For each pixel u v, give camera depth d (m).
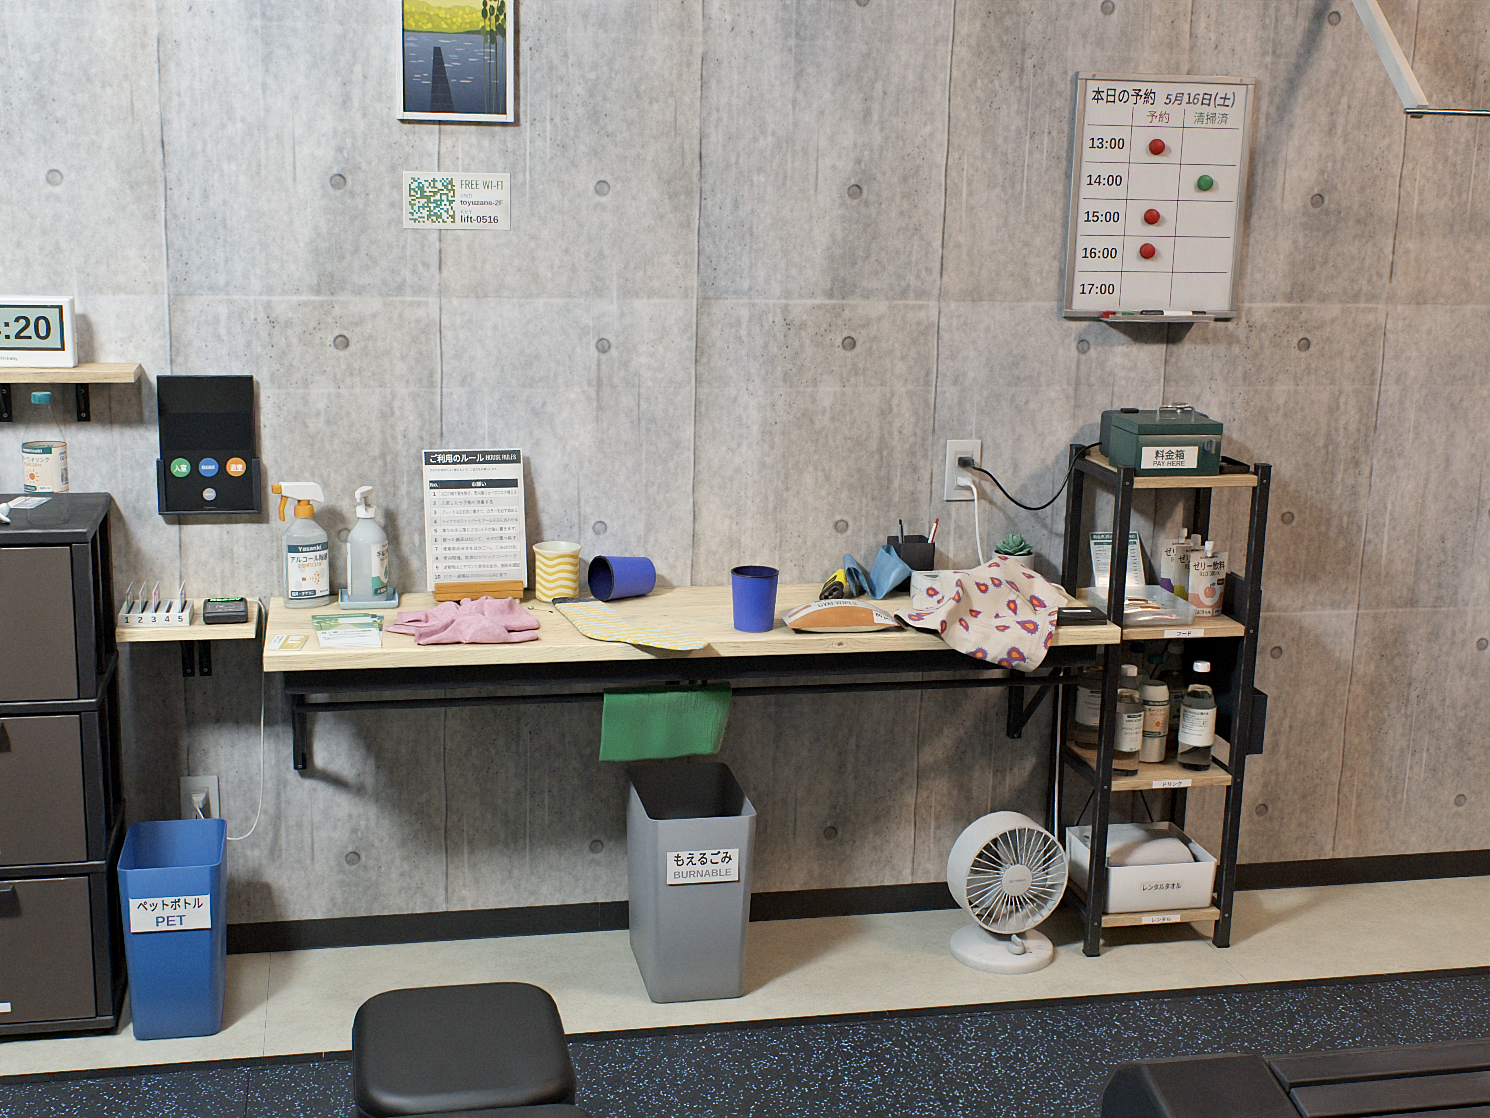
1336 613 3.946
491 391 3.478
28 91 3.202
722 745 3.727
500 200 3.402
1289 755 3.999
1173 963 3.677
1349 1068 2.503
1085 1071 3.242
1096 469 3.602
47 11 3.180
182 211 3.296
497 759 3.638
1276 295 3.759
